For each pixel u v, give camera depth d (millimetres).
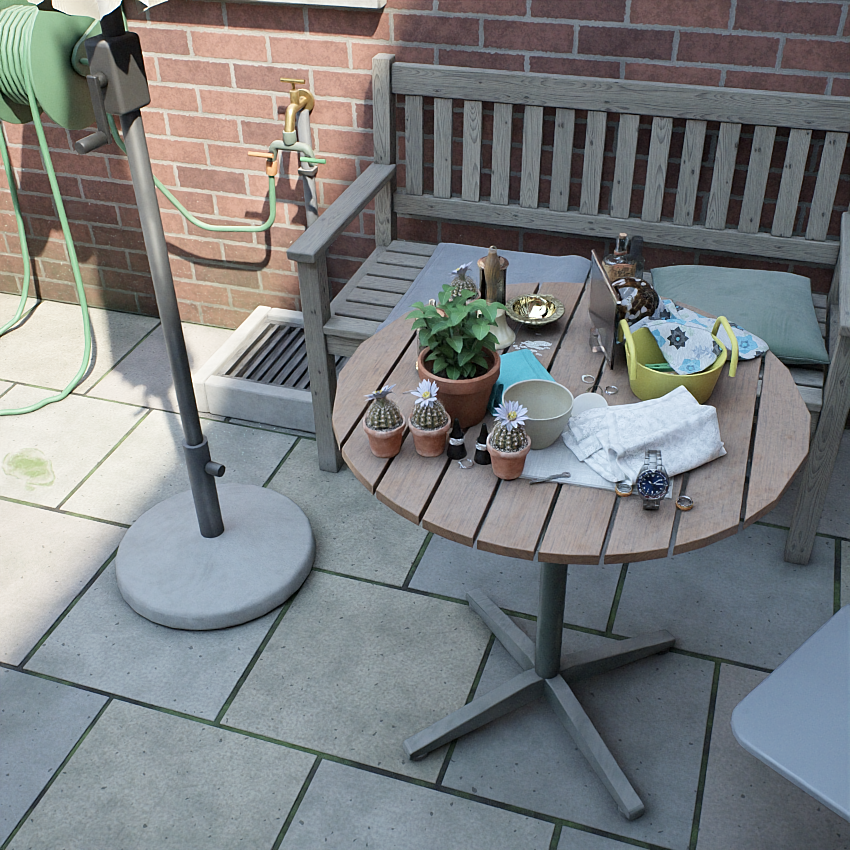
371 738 1923
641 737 1910
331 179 2749
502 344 1669
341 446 1479
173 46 2675
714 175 2340
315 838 1758
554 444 1453
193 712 1981
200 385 2742
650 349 1598
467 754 1889
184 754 1903
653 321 1584
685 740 1902
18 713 1989
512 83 2378
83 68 2570
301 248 2199
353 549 2344
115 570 2307
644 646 2025
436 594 2225
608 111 2341
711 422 1401
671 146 2404
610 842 1739
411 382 1597
